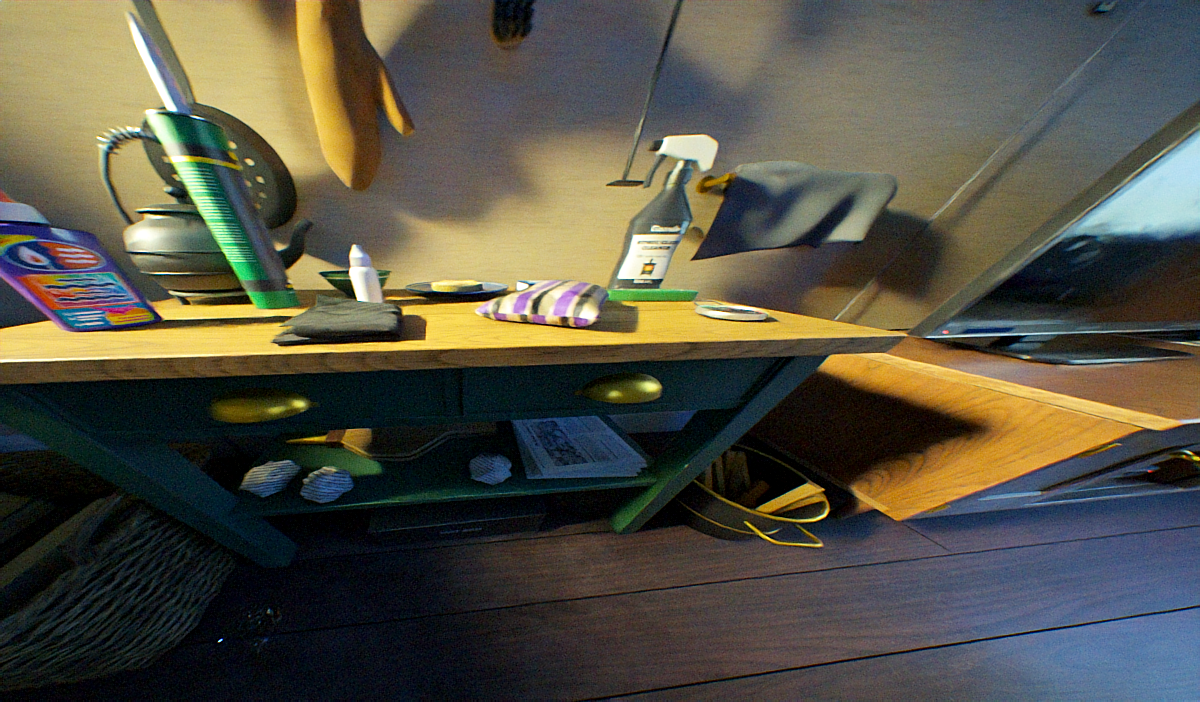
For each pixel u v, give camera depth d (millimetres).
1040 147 481
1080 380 410
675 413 880
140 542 361
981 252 611
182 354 187
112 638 336
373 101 334
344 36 288
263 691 383
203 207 258
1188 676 399
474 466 440
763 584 509
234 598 486
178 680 393
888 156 468
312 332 198
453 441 558
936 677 398
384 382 248
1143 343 581
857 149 457
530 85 371
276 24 318
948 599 487
